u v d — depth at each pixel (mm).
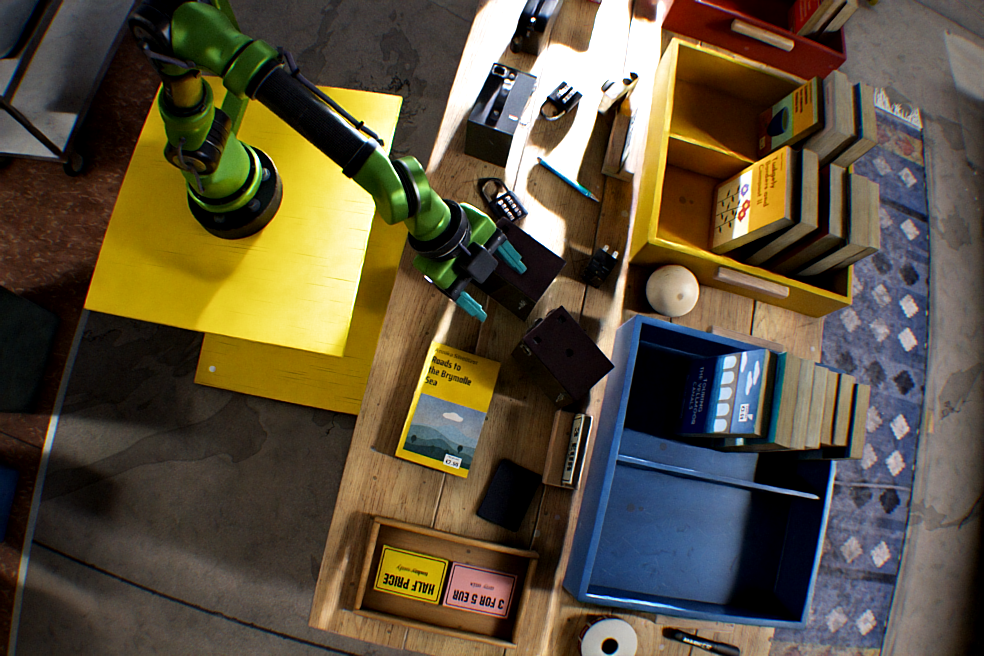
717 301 1044
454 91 1095
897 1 2252
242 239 1025
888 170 2020
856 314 1880
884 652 1648
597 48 1139
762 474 976
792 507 964
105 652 1503
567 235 1049
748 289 1011
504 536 940
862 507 1745
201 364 1693
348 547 920
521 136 1083
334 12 1987
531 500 954
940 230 1992
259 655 1548
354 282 1022
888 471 1775
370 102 1095
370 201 1054
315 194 1050
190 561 1588
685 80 1126
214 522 1618
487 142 1000
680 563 937
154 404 1673
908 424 1814
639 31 1157
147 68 1900
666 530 947
